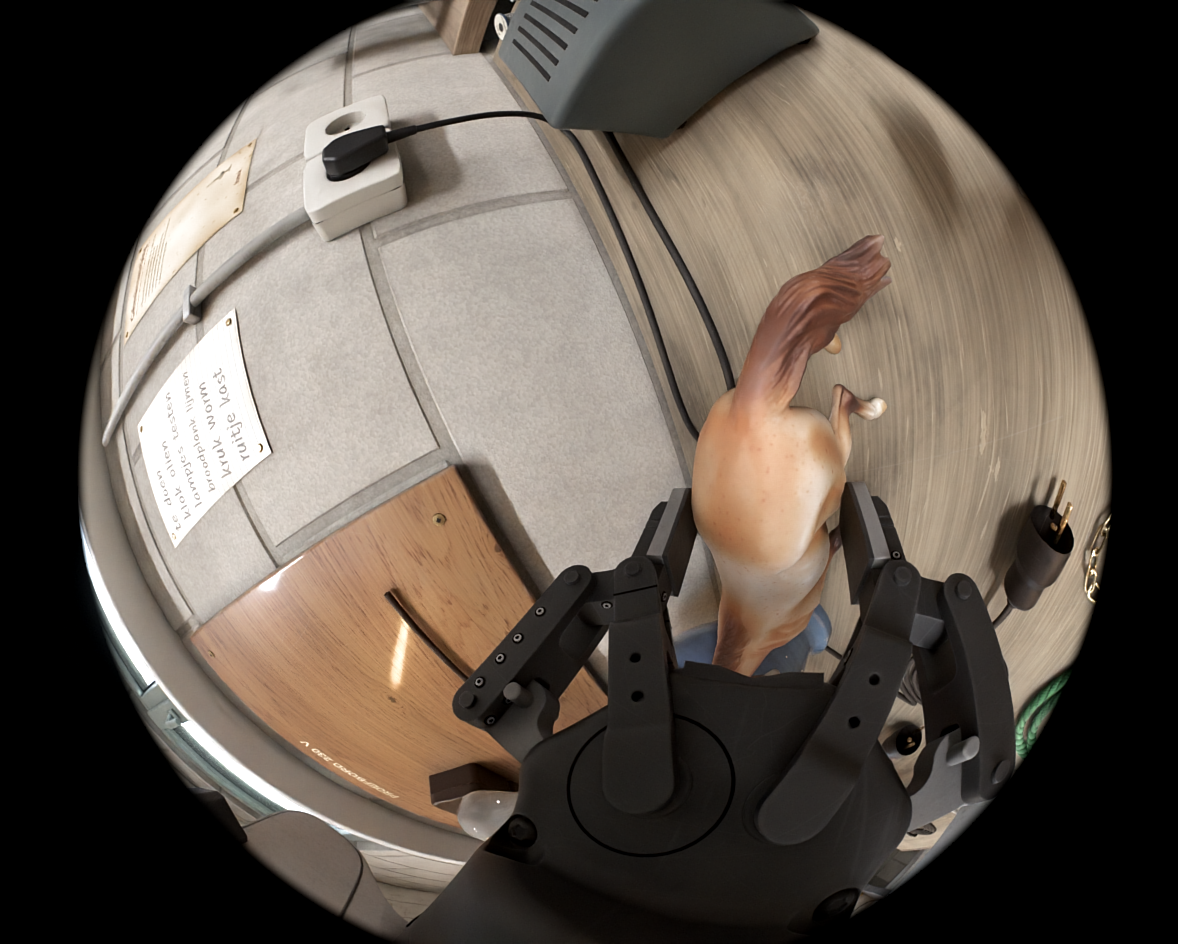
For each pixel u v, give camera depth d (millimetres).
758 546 78
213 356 105
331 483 183
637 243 203
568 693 278
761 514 75
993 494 59
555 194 211
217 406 117
